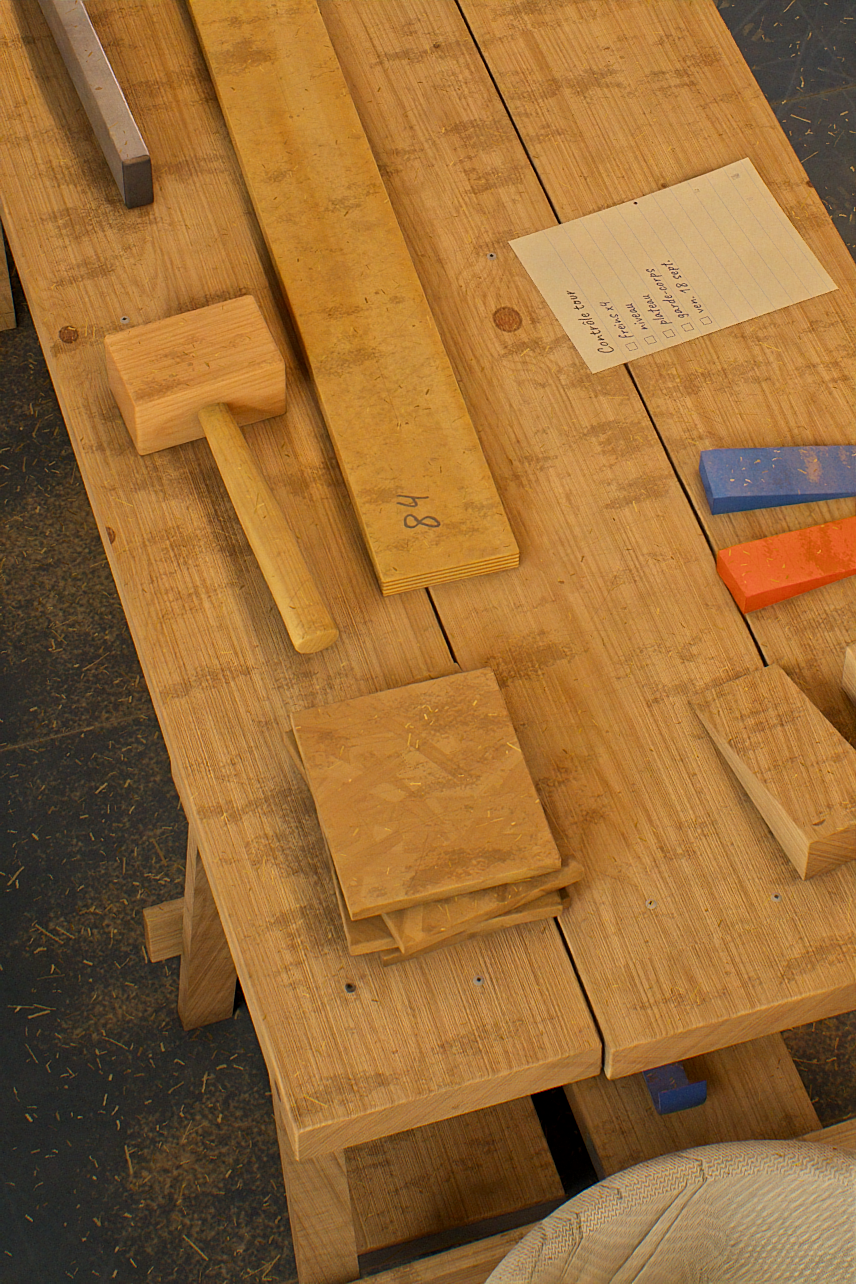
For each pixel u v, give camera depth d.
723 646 2.351
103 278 2.578
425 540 2.387
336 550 2.403
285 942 2.182
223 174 2.657
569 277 2.587
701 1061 2.908
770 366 2.530
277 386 2.461
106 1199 2.893
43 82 2.724
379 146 2.681
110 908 3.090
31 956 3.054
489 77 2.738
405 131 2.693
